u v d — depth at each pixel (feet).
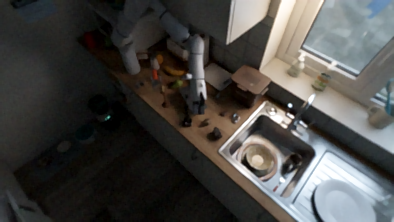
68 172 6.649
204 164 4.574
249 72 4.271
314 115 4.089
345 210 3.368
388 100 3.427
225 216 5.982
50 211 6.034
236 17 2.831
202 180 5.672
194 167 5.402
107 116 7.262
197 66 3.395
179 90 4.452
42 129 6.565
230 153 4.302
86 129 7.216
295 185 3.639
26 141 6.415
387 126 3.620
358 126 3.687
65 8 5.142
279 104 4.542
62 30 5.367
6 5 4.392
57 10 5.044
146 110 5.293
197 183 6.490
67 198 6.223
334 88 4.141
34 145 6.691
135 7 3.035
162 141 6.245
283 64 4.536
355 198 3.458
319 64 4.078
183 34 3.295
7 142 6.024
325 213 3.317
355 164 3.800
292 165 4.077
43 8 4.832
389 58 3.095
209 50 5.166
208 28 3.139
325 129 4.107
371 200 3.487
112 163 6.822
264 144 4.545
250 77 4.195
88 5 5.210
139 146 7.164
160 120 4.936
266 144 4.540
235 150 4.490
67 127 7.201
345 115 3.813
